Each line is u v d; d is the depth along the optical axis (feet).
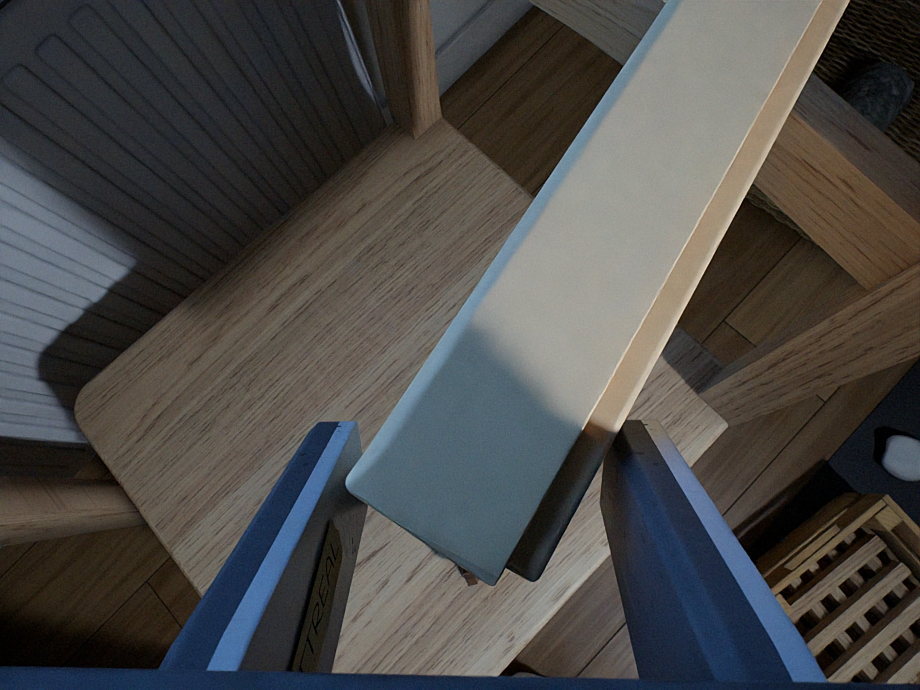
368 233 1.691
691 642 0.195
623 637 2.713
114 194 1.812
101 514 2.098
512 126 3.378
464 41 3.273
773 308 2.961
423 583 1.456
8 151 1.503
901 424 2.760
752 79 0.339
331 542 0.278
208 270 2.400
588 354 0.286
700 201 0.313
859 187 0.735
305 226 1.722
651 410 1.480
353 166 1.746
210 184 2.076
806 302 2.947
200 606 0.203
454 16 3.119
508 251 0.303
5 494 1.729
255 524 0.245
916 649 2.429
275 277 1.697
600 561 1.421
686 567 0.214
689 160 0.321
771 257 3.020
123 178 1.811
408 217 1.686
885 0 2.863
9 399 2.094
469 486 0.265
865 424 2.780
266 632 0.199
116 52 1.517
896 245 0.746
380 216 1.698
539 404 0.278
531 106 3.391
